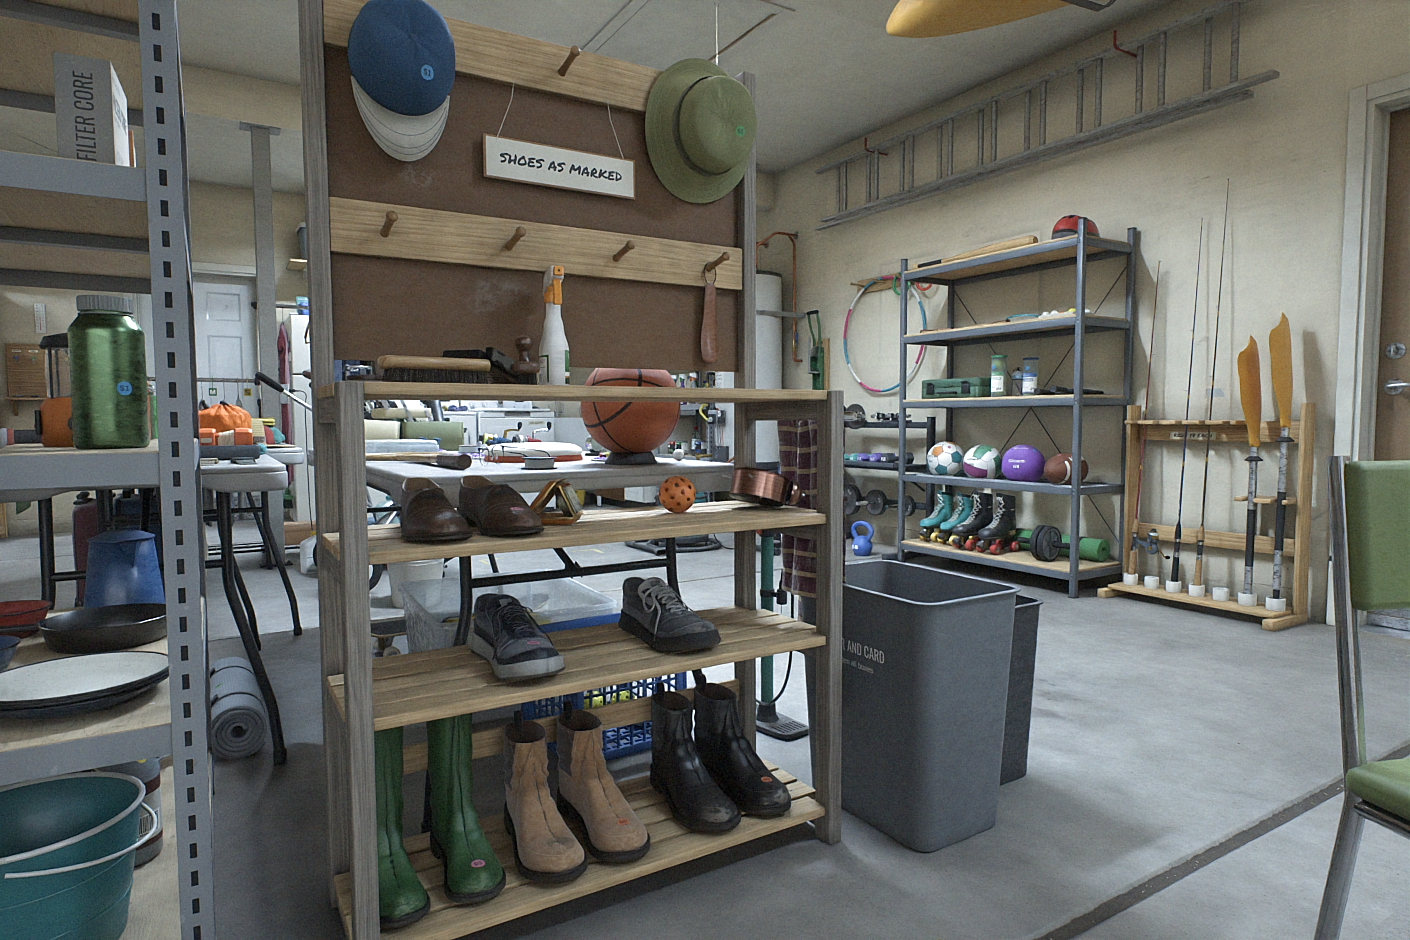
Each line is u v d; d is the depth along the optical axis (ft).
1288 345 10.828
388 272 4.677
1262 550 11.329
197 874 3.536
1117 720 7.427
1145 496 12.879
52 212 3.910
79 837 3.522
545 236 5.092
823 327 19.420
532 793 4.770
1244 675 8.700
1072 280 13.823
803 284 20.006
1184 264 12.240
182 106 5.320
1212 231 11.884
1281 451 10.771
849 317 18.626
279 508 15.431
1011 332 14.453
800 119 16.985
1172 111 11.949
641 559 16.043
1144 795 5.954
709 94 5.168
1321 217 10.724
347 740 3.783
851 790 5.669
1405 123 10.235
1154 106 12.536
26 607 5.040
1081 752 6.722
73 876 3.534
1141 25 12.662
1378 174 10.350
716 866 5.036
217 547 17.800
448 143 4.814
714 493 23.364
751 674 6.076
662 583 5.297
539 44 5.010
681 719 5.384
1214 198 11.845
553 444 6.740
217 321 21.961
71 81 3.384
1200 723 7.346
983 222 15.348
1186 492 12.336
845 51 13.843
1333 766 6.433
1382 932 4.364
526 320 5.117
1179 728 7.230
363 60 4.249
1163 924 4.441
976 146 15.422
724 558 16.115
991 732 5.369
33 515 19.851
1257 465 11.066
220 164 19.798
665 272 5.547
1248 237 11.479
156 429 8.741
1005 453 13.988
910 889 4.781
